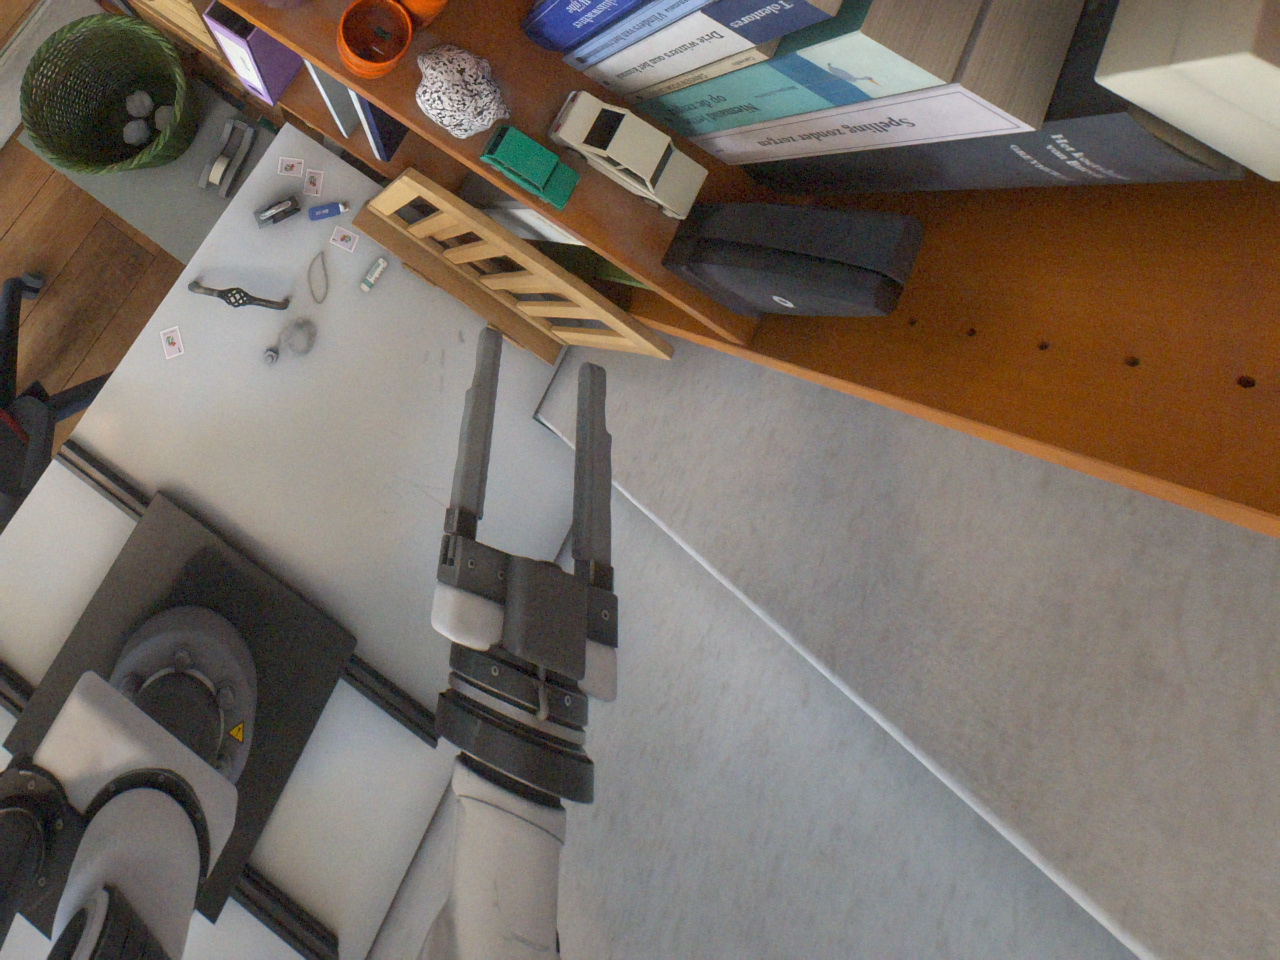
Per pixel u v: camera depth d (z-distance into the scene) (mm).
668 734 525
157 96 1173
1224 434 220
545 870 244
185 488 777
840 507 401
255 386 809
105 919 435
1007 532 320
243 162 1148
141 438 789
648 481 565
